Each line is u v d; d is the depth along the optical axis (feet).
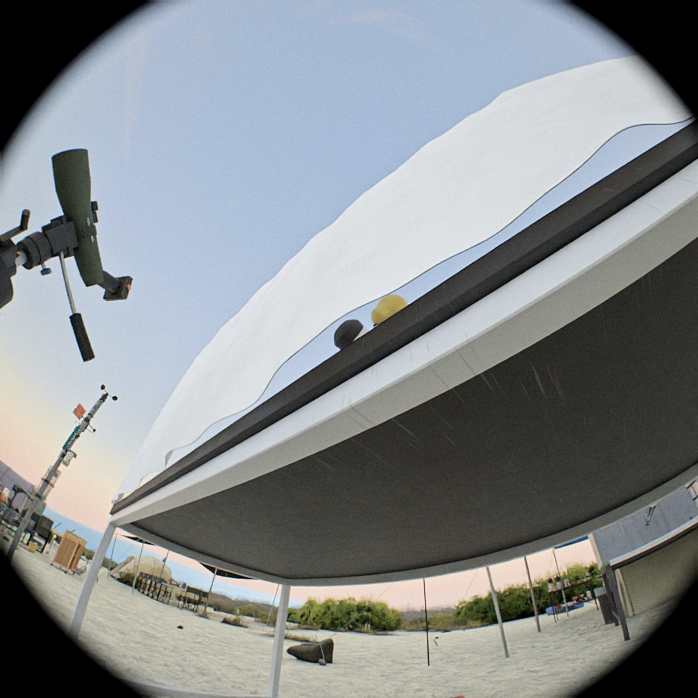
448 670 5.947
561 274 0.468
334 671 6.348
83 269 1.567
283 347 1.066
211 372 2.254
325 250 2.016
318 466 1.079
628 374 0.731
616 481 1.297
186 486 1.114
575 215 0.484
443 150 1.661
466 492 1.228
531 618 23.271
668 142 0.362
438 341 0.606
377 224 1.348
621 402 0.820
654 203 0.371
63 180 1.199
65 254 1.385
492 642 10.894
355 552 2.032
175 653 4.579
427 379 0.612
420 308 0.680
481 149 1.058
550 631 9.614
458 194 0.933
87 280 1.622
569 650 4.727
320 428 0.737
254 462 0.881
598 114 0.629
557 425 0.894
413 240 0.870
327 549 1.998
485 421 0.873
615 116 0.545
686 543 5.729
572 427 0.905
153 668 2.899
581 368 0.719
